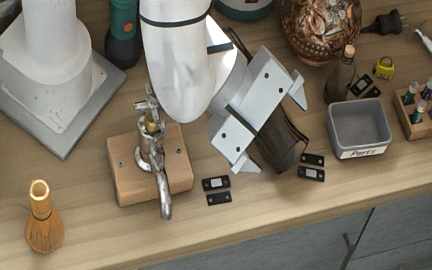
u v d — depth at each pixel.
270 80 0.972
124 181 1.135
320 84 1.252
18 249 1.121
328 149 1.203
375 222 1.276
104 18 1.294
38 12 1.049
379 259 1.407
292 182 1.177
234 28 1.293
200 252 1.161
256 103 0.984
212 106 0.975
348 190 1.175
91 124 1.209
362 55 1.279
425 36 1.276
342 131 1.212
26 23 1.090
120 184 1.132
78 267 1.112
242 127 0.996
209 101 0.937
